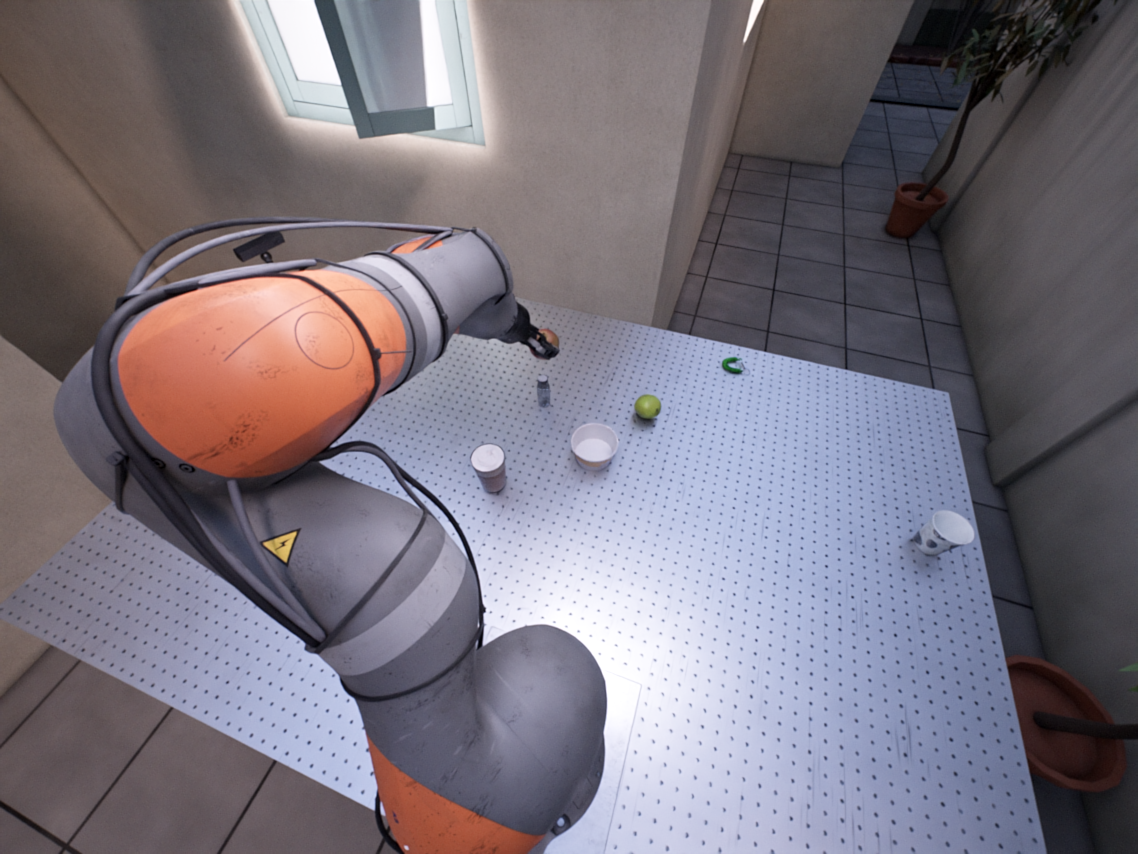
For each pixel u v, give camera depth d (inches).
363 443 14.49
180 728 61.19
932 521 36.67
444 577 14.44
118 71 67.34
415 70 50.88
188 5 56.26
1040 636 67.59
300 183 71.45
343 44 47.11
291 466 12.01
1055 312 82.36
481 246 22.96
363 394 12.11
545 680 17.32
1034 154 101.27
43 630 35.07
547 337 35.52
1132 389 62.78
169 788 57.33
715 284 121.55
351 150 63.78
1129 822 50.94
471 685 15.22
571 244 62.97
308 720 31.39
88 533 39.97
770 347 106.41
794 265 126.77
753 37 122.24
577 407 48.58
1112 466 64.13
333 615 12.75
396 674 13.55
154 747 59.93
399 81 51.17
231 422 9.98
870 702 31.90
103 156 82.58
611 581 37.17
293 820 55.39
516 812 15.36
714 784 29.17
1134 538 58.67
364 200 69.62
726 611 35.69
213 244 15.46
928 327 110.49
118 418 9.74
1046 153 97.33
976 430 91.27
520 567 37.92
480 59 49.61
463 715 14.80
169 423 9.81
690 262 127.91
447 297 20.20
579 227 60.61
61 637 34.75
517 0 44.60
